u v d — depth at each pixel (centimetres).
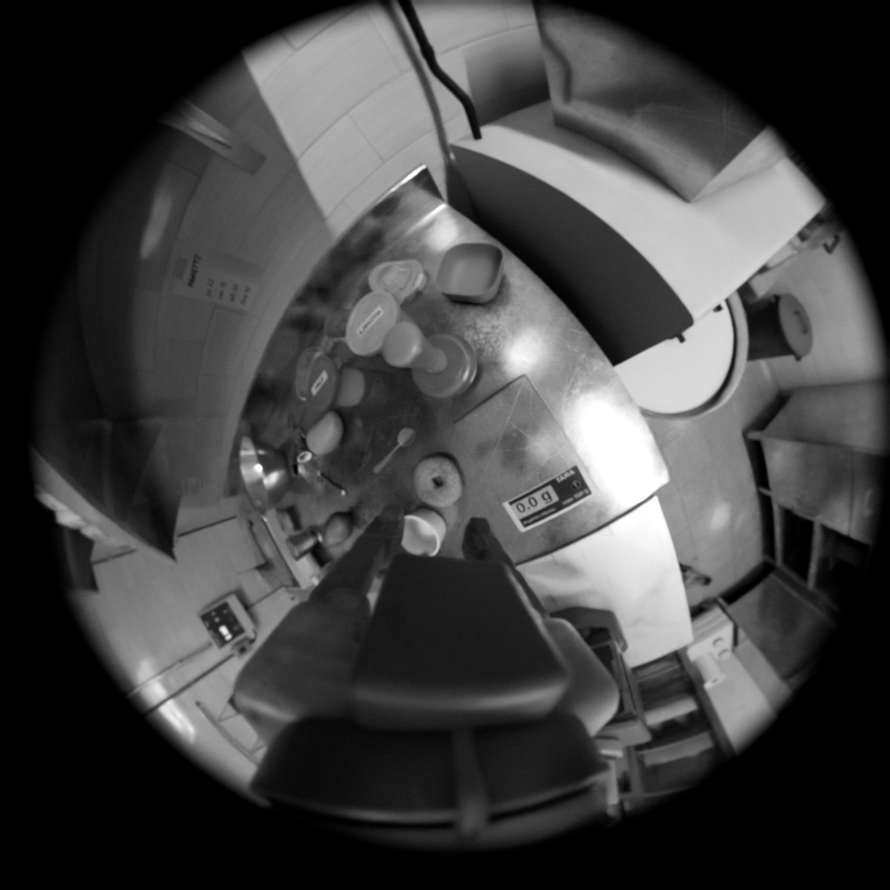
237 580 78.9
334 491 42.1
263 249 18.9
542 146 12.0
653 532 22.7
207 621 41.4
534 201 17.1
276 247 20.3
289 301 31.1
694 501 76.7
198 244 10.2
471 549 11.6
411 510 34.9
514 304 26.9
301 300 31.5
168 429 25.0
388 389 34.7
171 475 33.0
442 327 30.8
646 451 22.1
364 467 37.9
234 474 61.7
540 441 23.8
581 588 26.8
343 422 39.2
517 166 13.6
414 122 12.3
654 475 21.7
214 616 47.0
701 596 67.4
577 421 25.3
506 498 25.6
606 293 20.1
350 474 39.5
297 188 14.3
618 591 24.4
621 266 14.7
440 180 24.3
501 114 13.2
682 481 80.3
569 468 23.9
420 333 17.2
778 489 36.9
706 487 73.6
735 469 64.5
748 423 59.8
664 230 9.8
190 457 37.0
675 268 10.3
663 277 10.9
